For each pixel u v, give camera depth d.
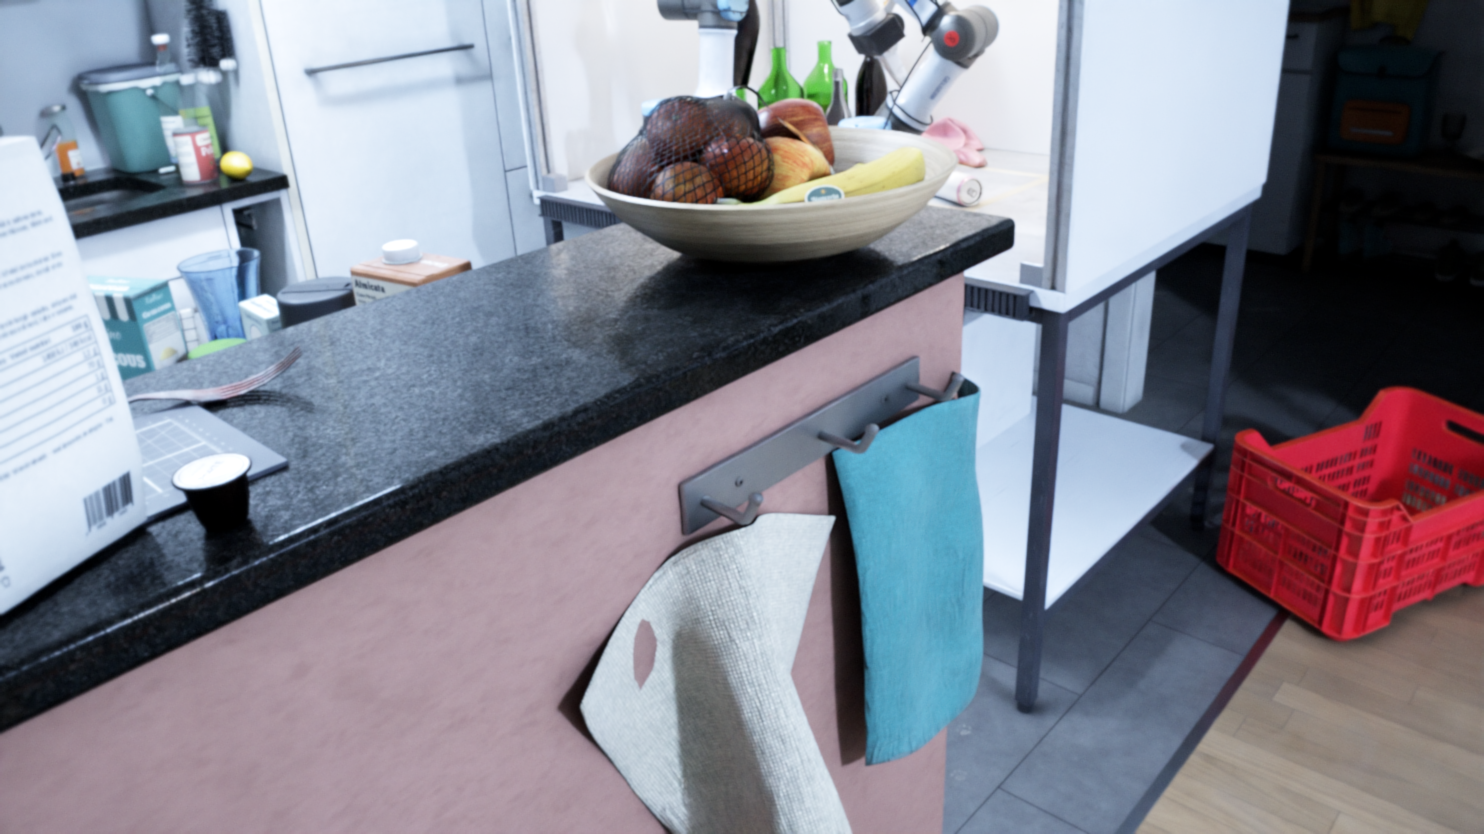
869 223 0.769
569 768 0.724
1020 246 1.839
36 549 0.462
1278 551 2.186
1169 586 2.307
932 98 1.873
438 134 2.585
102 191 2.421
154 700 0.496
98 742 0.480
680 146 0.823
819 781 0.751
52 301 0.456
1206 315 3.755
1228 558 2.315
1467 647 2.055
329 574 0.523
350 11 2.345
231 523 0.509
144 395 0.645
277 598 0.505
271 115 2.277
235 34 2.267
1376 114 3.772
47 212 0.450
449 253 2.693
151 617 0.460
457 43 2.559
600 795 0.756
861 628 0.967
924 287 0.856
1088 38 1.459
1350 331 3.557
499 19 2.627
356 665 0.576
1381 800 1.723
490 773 0.671
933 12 1.718
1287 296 3.890
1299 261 4.246
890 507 0.881
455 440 0.591
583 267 0.870
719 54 2.039
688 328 0.730
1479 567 2.191
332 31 2.327
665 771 0.797
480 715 0.652
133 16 2.526
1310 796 1.743
